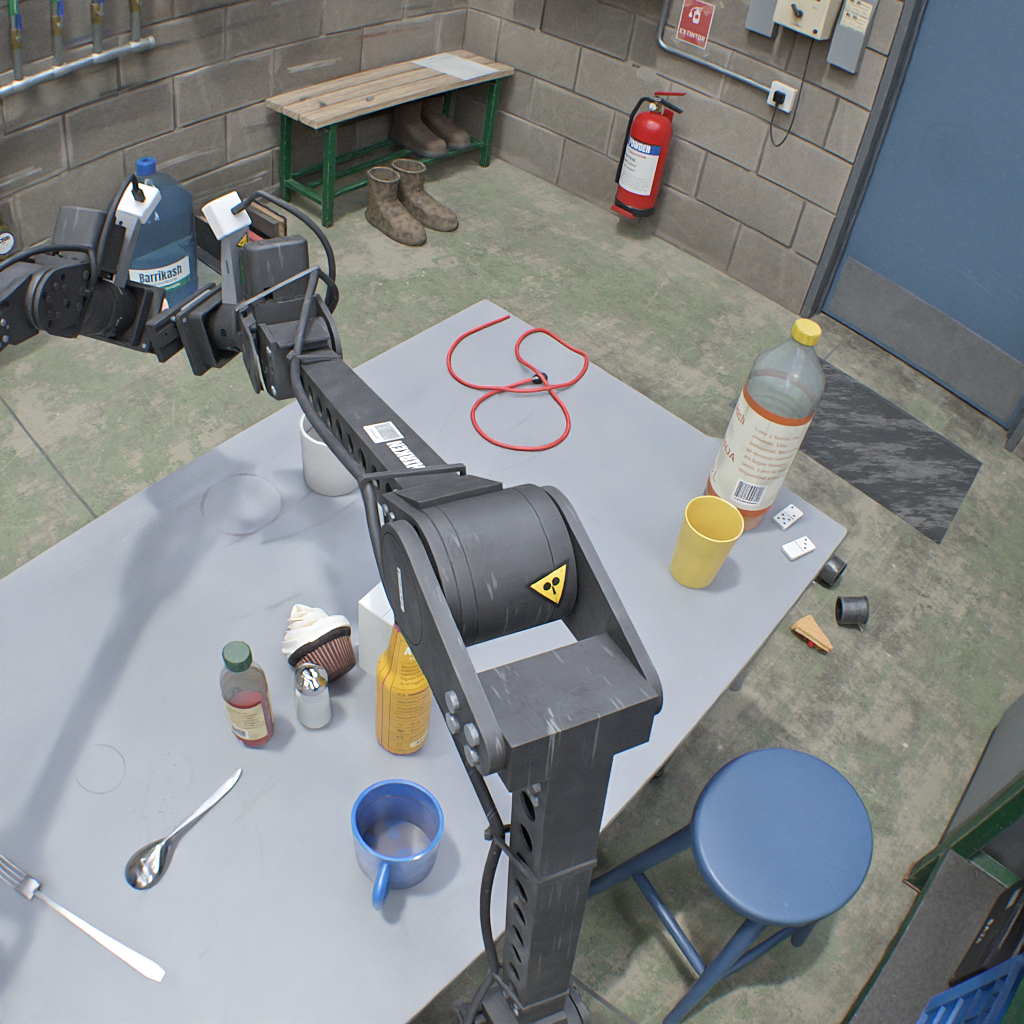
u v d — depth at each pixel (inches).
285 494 43.66
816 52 94.72
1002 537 91.55
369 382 50.40
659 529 45.25
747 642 40.82
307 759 33.92
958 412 107.56
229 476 44.00
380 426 21.32
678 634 40.71
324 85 112.78
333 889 30.20
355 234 116.85
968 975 46.06
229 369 94.16
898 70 90.26
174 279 96.12
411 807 31.36
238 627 37.83
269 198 29.26
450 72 120.99
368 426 21.35
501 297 109.91
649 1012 52.97
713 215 118.43
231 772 32.94
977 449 102.54
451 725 14.53
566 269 116.71
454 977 28.38
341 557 41.39
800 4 88.38
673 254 123.93
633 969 55.30
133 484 80.80
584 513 45.37
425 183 129.88
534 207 128.32
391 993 27.60
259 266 29.13
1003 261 95.54
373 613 33.78
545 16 118.16
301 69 110.06
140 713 34.02
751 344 110.38
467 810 33.33
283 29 103.16
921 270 104.65
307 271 29.51
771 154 107.20
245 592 39.20
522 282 112.99
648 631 40.64
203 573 39.57
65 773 31.39
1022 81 81.44
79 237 28.55
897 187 101.03
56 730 32.64
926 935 51.05
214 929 28.20
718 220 118.32
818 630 77.22
